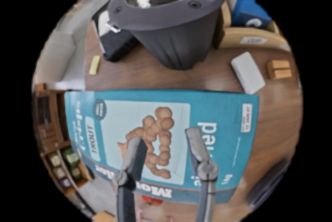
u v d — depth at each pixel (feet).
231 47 0.562
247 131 0.344
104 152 0.515
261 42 0.426
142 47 0.722
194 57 0.478
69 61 4.214
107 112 0.481
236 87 0.601
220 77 0.621
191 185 0.412
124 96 0.461
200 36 0.305
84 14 3.874
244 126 0.347
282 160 0.481
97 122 0.499
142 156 0.269
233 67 0.577
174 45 0.328
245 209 0.600
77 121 0.609
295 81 0.418
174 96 0.411
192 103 0.393
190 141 0.239
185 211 0.771
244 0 0.194
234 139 0.358
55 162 2.570
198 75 0.653
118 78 0.790
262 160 0.575
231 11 0.356
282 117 0.512
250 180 0.604
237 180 0.370
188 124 0.396
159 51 0.397
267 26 0.339
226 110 0.363
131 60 0.751
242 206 0.617
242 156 0.359
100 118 0.491
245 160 0.360
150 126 0.434
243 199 0.618
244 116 0.348
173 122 0.411
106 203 4.761
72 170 3.749
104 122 0.486
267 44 0.437
